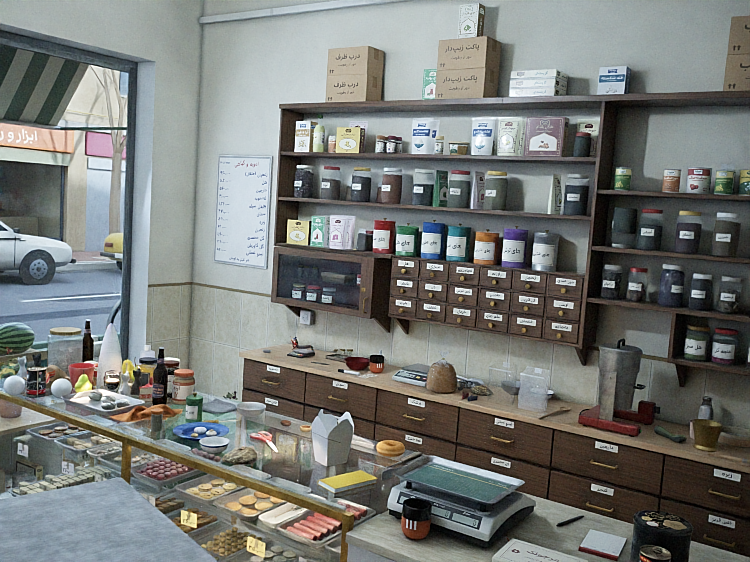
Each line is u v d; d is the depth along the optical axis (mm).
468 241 4044
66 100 5668
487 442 3676
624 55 3651
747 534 3038
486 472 2289
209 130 5271
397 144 4289
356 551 2113
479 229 4131
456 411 3765
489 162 4079
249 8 5007
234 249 5171
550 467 3519
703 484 3123
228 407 3078
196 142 5328
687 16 3483
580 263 3821
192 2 5160
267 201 4980
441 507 2131
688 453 3137
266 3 4921
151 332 5183
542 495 3527
